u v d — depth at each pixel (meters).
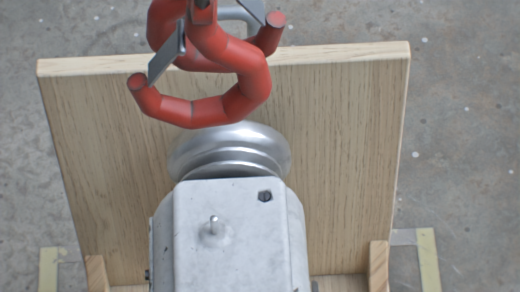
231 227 1.098
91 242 1.372
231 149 1.156
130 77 0.643
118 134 1.221
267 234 1.094
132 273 1.427
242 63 0.623
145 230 1.357
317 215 1.349
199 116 0.657
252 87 0.637
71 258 1.527
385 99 1.196
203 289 1.069
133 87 0.639
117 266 1.413
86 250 1.384
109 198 1.307
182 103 0.657
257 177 1.123
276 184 1.118
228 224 1.099
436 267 1.511
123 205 1.318
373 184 1.307
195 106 0.658
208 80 1.162
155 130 1.218
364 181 1.302
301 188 1.307
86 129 1.213
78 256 1.528
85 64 1.152
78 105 1.183
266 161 1.170
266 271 1.076
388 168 1.286
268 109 1.200
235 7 1.100
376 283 1.415
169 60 0.619
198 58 0.673
